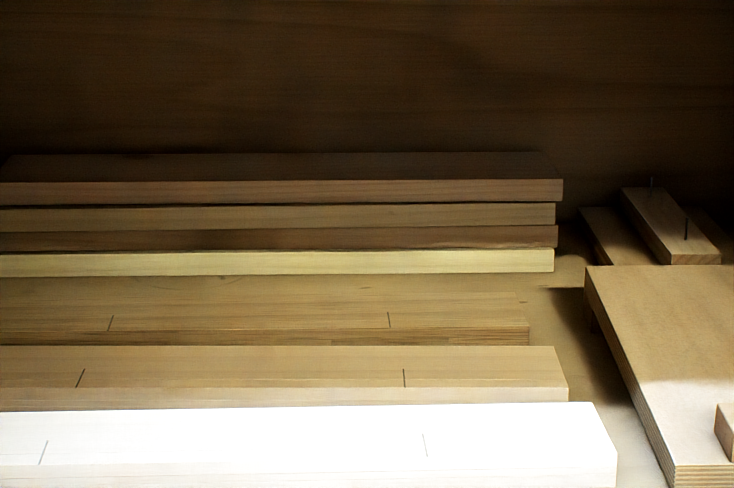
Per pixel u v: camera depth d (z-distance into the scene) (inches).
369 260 45.04
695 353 35.81
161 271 44.88
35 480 30.65
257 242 45.00
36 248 44.79
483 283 44.37
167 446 31.40
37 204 44.35
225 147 49.43
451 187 44.71
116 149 49.32
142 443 31.54
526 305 42.49
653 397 33.64
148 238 44.83
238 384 34.68
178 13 47.99
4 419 32.71
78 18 47.92
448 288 43.92
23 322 38.65
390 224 44.81
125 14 47.94
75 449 31.24
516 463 31.11
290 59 48.58
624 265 41.03
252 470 30.84
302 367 35.71
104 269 44.78
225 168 45.80
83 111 48.88
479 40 48.61
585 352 38.96
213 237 44.90
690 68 49.15
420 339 38.55
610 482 31.37
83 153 49.32
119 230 44.36
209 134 49.27
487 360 36.20
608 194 50.41
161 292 43.47
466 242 45.25
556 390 34.59
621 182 50.29
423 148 49.68
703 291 39.36
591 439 31.82
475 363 36.01
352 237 45.06
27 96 48.66
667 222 45.48
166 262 44.80
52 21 47.92
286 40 48.39
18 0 47.68
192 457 30.88
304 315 39.24
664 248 43.25
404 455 31.02
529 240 45.31
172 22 48.07
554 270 45.60
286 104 49.05
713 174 50.32
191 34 48.21
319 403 34.64
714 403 33.39
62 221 44.15
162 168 45.77
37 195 44.26
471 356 36.45
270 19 48.15
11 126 48.95
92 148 49.28
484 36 48.58
